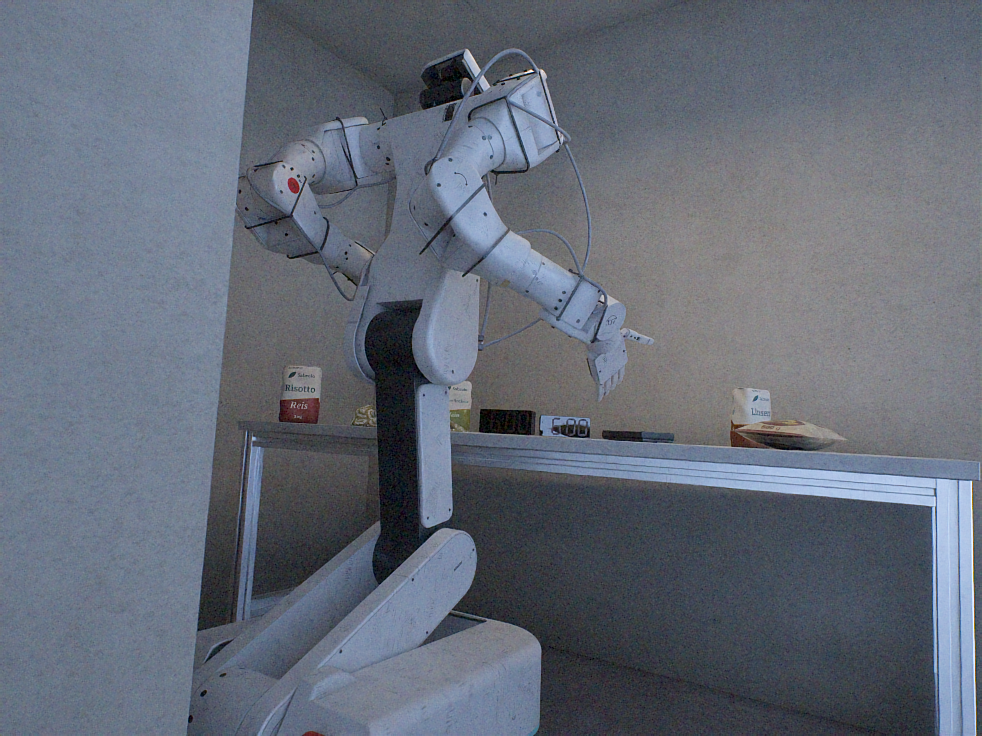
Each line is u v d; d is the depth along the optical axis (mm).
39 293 611
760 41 2218
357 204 2945
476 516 2646
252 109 2502
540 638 2436
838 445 1967
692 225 2280
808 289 2056
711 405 2182
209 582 2346
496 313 2693
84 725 642
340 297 2859
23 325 600
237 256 2444
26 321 602
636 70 2459
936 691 1539
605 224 2463
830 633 1930
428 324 1182
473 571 1305
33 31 609
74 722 634
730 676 2066
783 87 2161
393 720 878
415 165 1326
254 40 2512
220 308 762
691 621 2147
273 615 1115
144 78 692
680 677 2148
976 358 1808
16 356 596
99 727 653
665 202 2343
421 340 1182
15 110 597
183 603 724
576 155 2563
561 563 2420
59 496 624
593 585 2344
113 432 664
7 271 590
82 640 640
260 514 2521
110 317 662
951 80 1908
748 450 1218
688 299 2261
